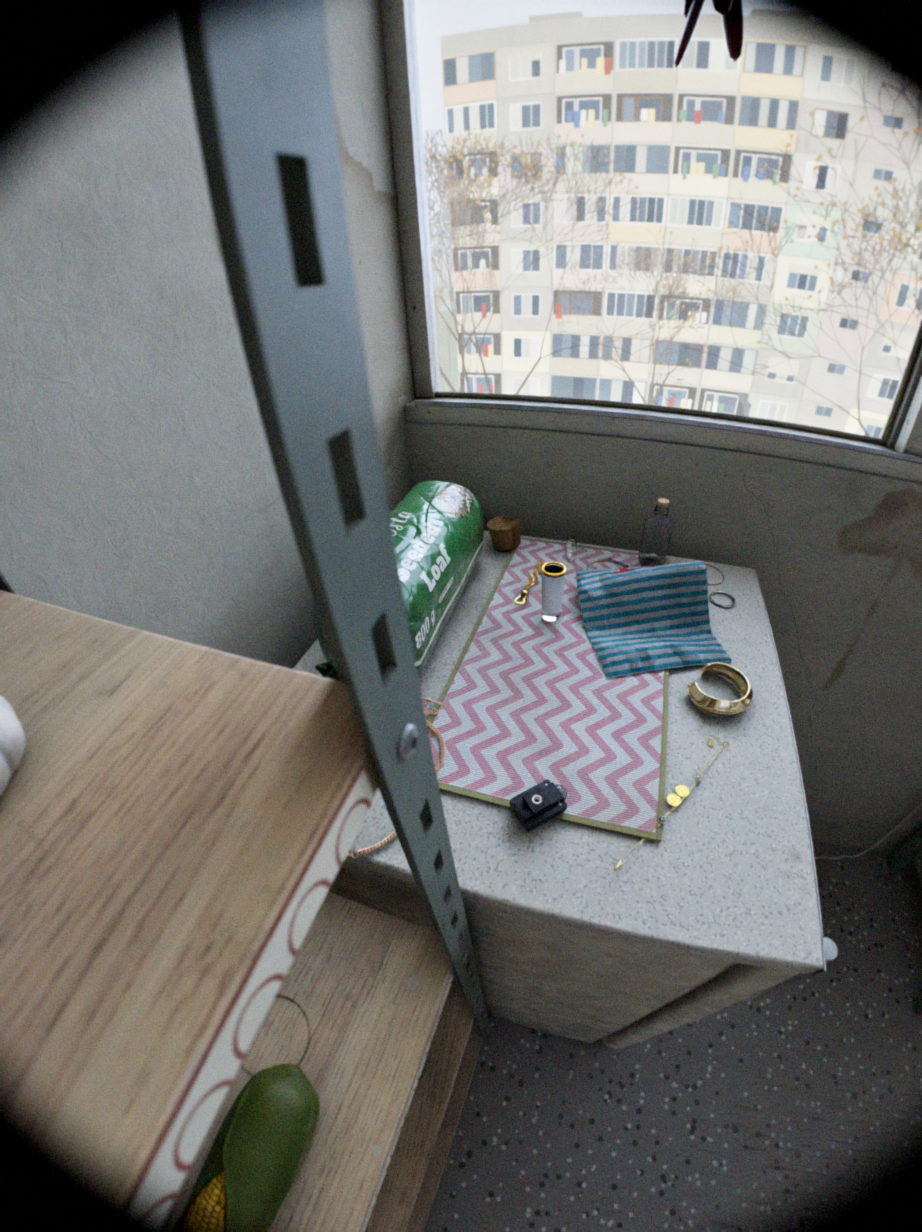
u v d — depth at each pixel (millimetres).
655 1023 540
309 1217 210
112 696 162
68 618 202
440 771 427
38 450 257
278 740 147
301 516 88
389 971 341
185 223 311
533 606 609
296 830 123
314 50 56
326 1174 232
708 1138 686
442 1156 633
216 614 452
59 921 98
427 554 510
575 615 593
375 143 504
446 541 542
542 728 461
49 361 248
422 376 753
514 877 354
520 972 501
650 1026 561
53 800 127
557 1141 710
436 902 238
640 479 706
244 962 96
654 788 404
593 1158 682
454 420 742
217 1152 204
